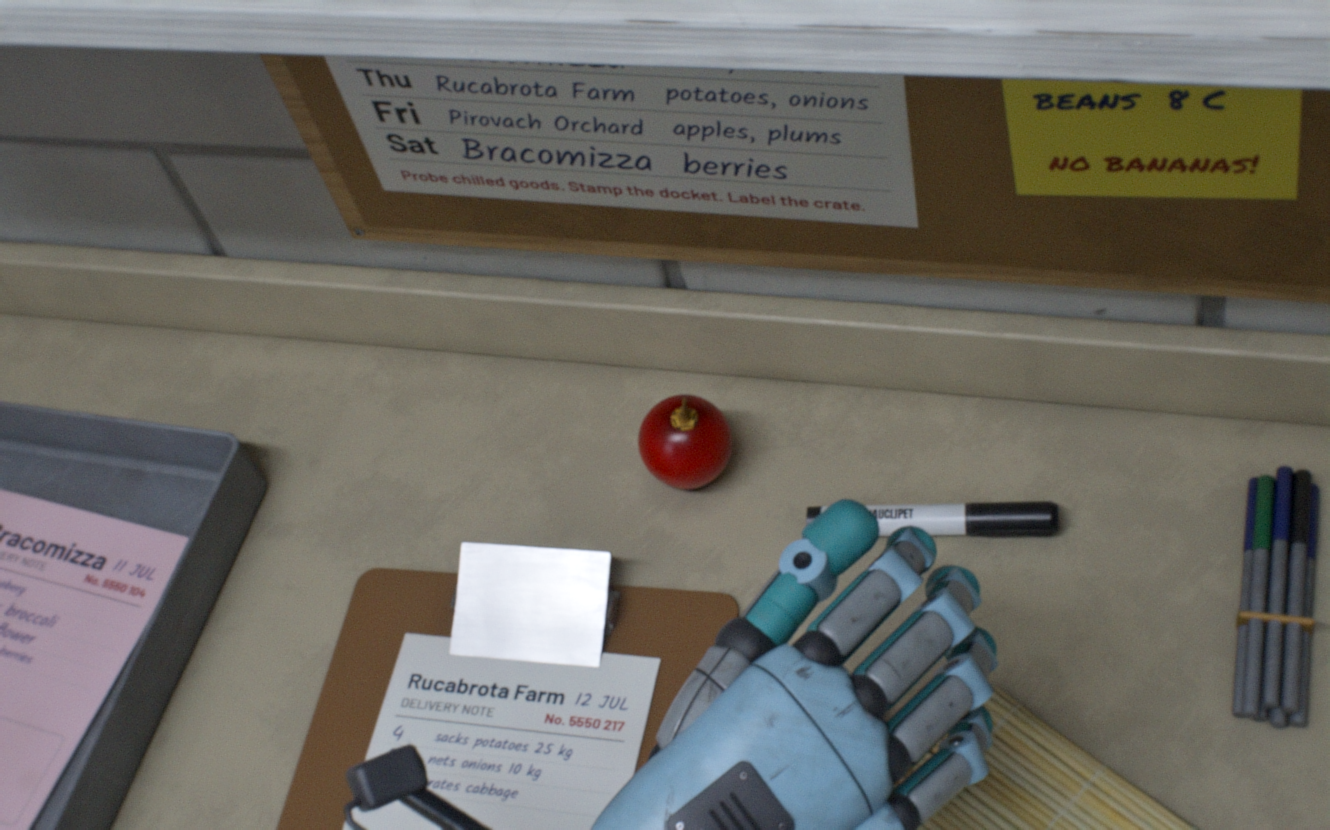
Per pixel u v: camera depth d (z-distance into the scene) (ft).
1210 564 3.081
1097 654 3.025
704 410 3.244
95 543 3.534
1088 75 1.706
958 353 3.268
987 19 1.697
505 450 3.508
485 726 3.148
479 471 3.491
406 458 3.543
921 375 3.351
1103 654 3.023
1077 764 2.885
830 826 2.252
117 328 3.898
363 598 3.359
